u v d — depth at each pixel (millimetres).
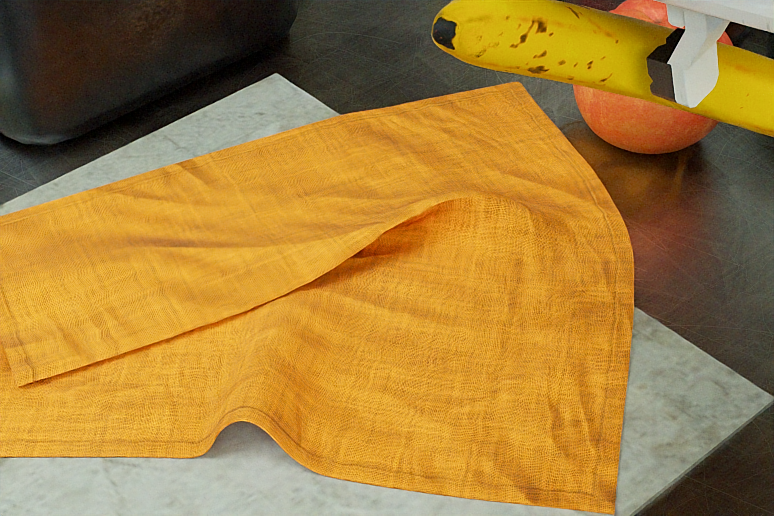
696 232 682
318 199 706
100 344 623
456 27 413
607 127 708
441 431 582
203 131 758
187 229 689
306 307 635
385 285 654
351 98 783
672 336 623
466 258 667
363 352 620
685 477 564
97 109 750
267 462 574
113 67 745
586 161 729
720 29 419
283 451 578
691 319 635
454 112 767
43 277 655
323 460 571
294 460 574
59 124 740
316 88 792
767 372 608
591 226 686
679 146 711
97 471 573
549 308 638
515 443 575
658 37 453
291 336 611
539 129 751
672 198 704
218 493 562
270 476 568
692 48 415
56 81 726
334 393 600
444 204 663
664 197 705
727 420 583
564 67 438
